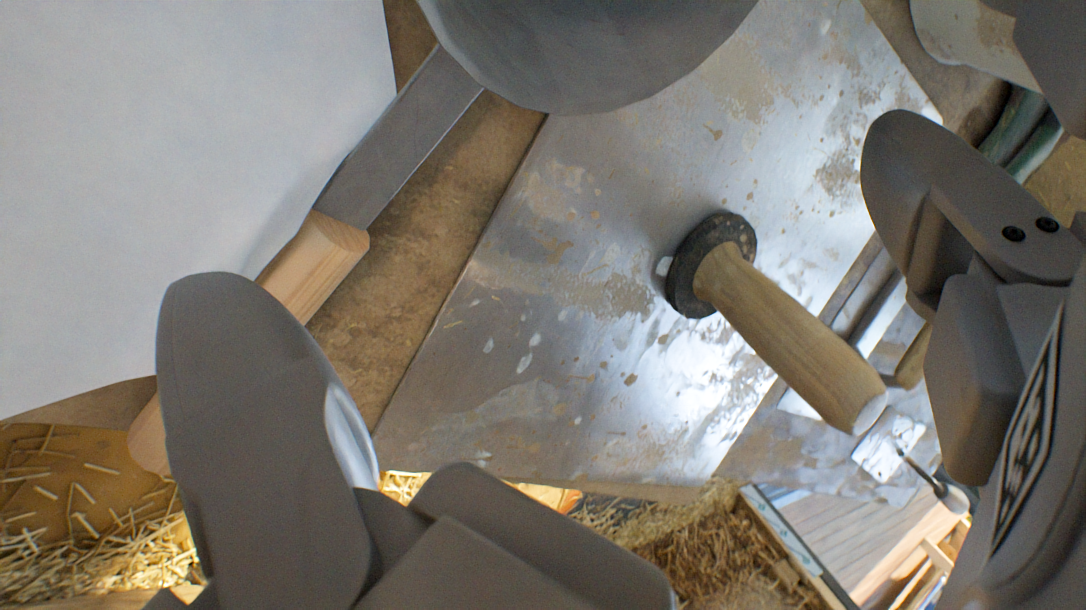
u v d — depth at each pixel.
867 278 0.701
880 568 4.679
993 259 0.113
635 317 0.429
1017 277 0.110
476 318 0.354
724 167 0.408
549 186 0.339
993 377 0.100
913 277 0.138
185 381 0.069
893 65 0.455
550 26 0.267
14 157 0.217
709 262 0.422
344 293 0.306
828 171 0.472
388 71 0.265
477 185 0.318
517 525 0.057
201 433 0.063
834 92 0.433
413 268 0.321
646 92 0.259
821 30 0.398
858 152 0.481
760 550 2.574
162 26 0.221
